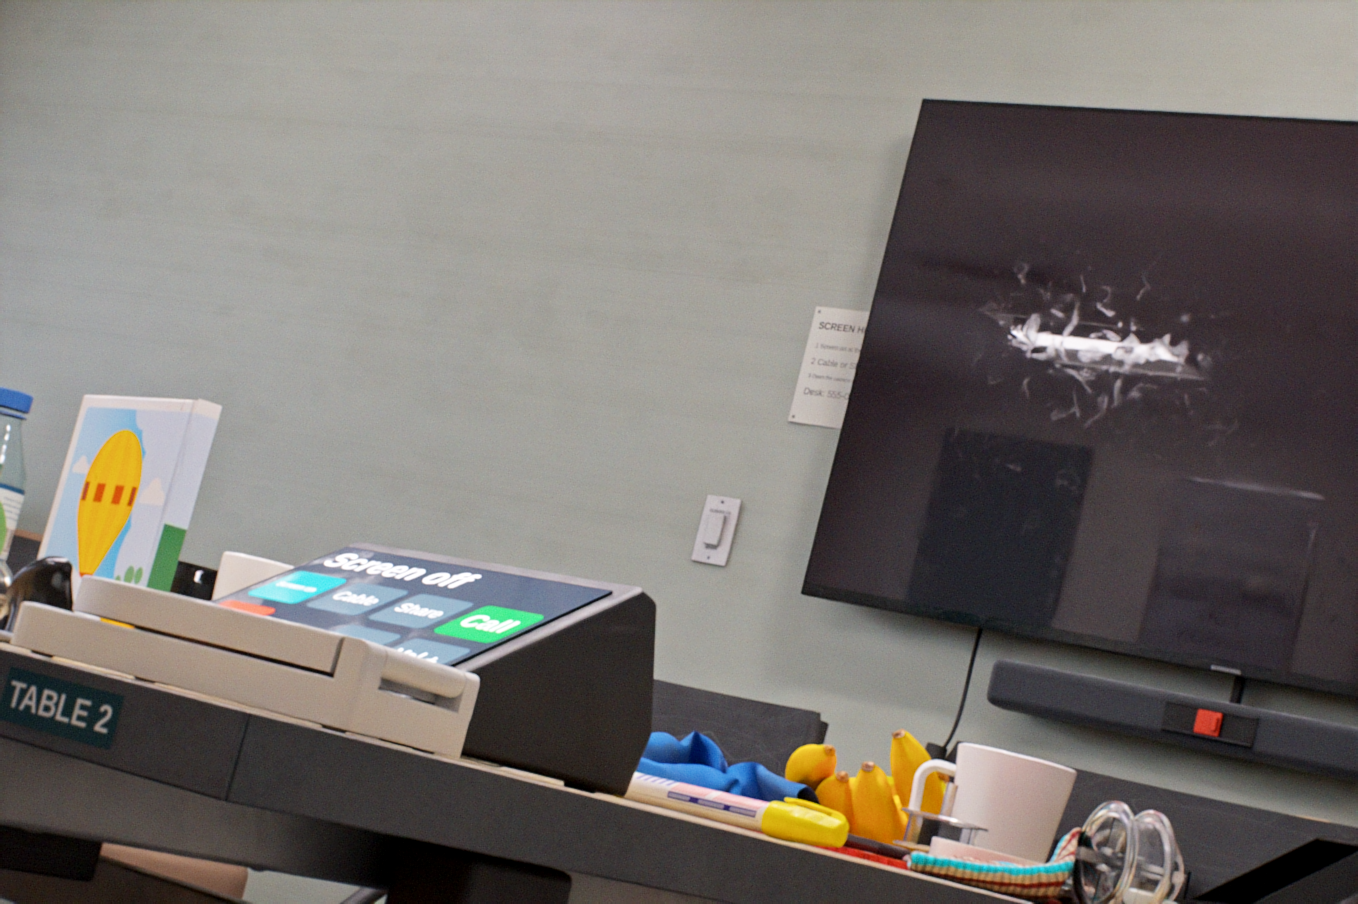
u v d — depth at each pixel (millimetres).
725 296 4319
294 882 4509
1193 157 3814
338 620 1085
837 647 4027
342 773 736
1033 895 1357
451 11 4838
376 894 2695
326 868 1016
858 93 4275
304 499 4727
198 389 4952
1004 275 3941
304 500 4727
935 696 3911
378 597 1106
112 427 2080
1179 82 3949
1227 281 3733
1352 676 3482
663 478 4294
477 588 1094
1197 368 3724
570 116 4609
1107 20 4047
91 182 5276
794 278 4251
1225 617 3603
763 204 4324
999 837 1819
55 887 2183
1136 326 3795
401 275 4737
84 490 2088
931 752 2419
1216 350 3715
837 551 3979
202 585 2511
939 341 3974
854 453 4007
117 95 5301
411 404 4643
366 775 745
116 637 828
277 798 715
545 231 4573
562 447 4428
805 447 4154
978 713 3863
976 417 3904
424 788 767
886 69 4256
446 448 4571
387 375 4693
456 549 4499
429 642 1032
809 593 3988
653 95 4516
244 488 4818
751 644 4115
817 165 4284
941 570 3870
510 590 1083
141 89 5265
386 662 806
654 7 4566
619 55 4583
